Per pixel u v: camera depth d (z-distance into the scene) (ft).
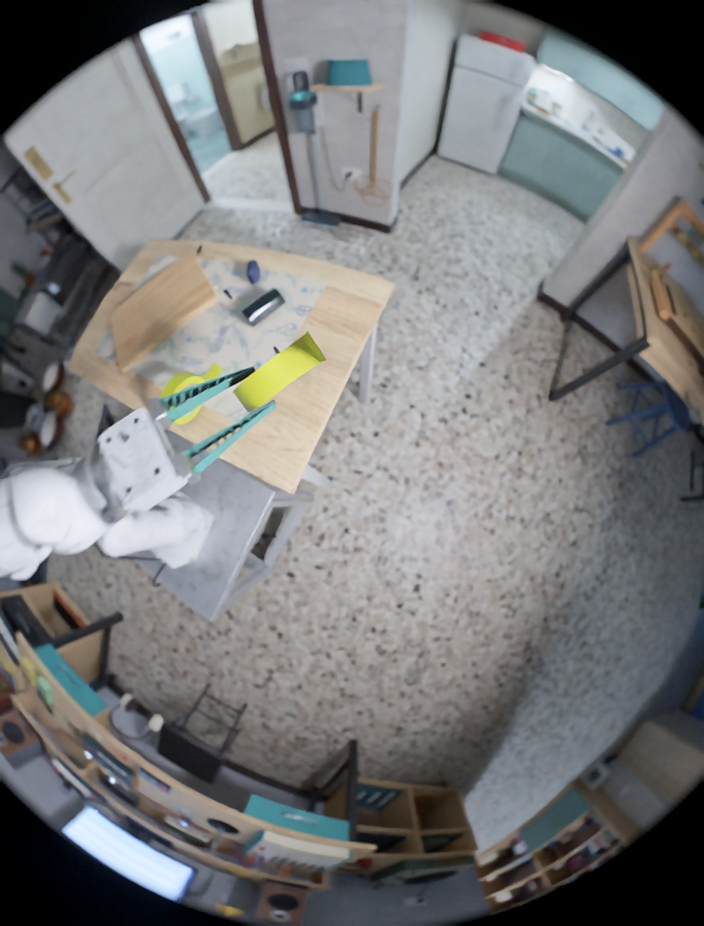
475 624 3.802
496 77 1.795
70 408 4.301
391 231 4.767
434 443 4.194
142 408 0.785
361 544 4.019
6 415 3.662
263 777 3.268
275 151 5.561
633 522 3.907
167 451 0.822
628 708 3.142
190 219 4.962
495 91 2.275
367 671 3.736
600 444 4.136
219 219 5.035
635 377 4.316
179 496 2.082
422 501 4.084
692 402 1.981
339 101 2.051
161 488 0.780
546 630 3.721
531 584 3.856
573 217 5.069
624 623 3.608
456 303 4.526
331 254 4.724
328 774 3.365
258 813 1.406
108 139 1.522
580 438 4.159
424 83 2.278
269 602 3.918
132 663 3.714
